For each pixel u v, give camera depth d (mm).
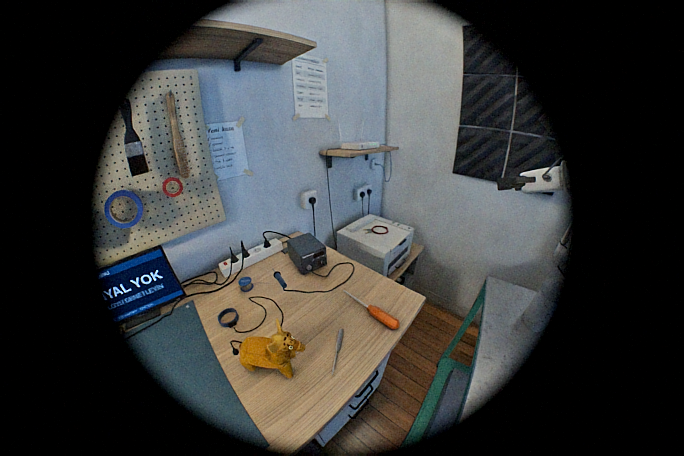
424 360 1127
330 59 855
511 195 936
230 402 318
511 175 884
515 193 916
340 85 956
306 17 681
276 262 790
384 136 1396
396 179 1471
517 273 1013
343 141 1102
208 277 700
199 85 525
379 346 452
